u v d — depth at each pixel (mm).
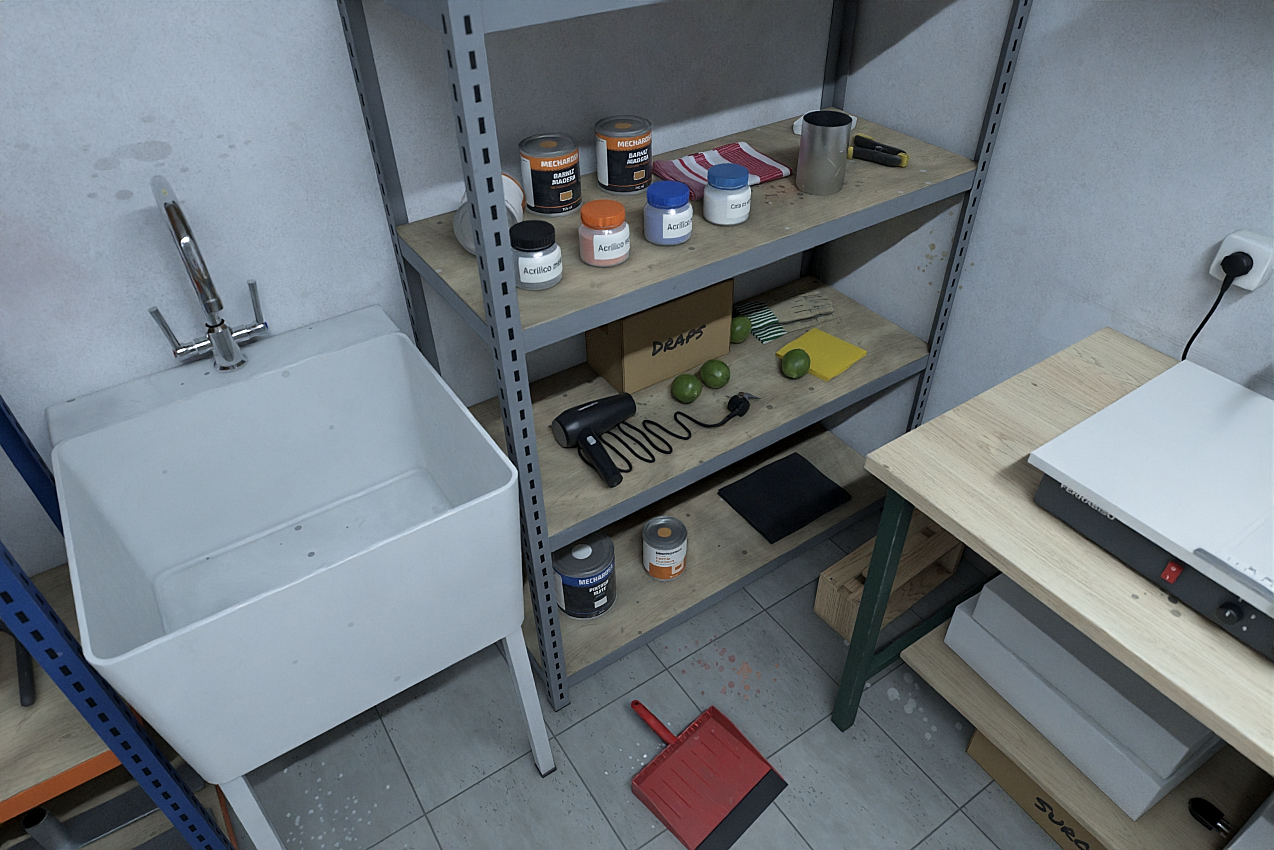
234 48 1200
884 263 2011
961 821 1623
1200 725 1324
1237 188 1314
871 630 1544
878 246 2007
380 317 1499
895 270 1989
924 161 1667
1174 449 1155
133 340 1335
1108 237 1519
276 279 1414
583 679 1818
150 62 1152
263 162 1304
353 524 1522
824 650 1936
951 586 2077
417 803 1670
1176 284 1448
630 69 1587
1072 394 1416
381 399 1513
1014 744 1537
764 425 1726
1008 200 1664
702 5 1601
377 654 1192
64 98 1119
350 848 1603
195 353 1339
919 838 1599
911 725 1784
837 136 1476
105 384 1347
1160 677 994
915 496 1244
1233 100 1274
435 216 1507
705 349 1878
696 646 1951
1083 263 1579
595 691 1862
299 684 1133
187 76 1185
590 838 1610
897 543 1395
